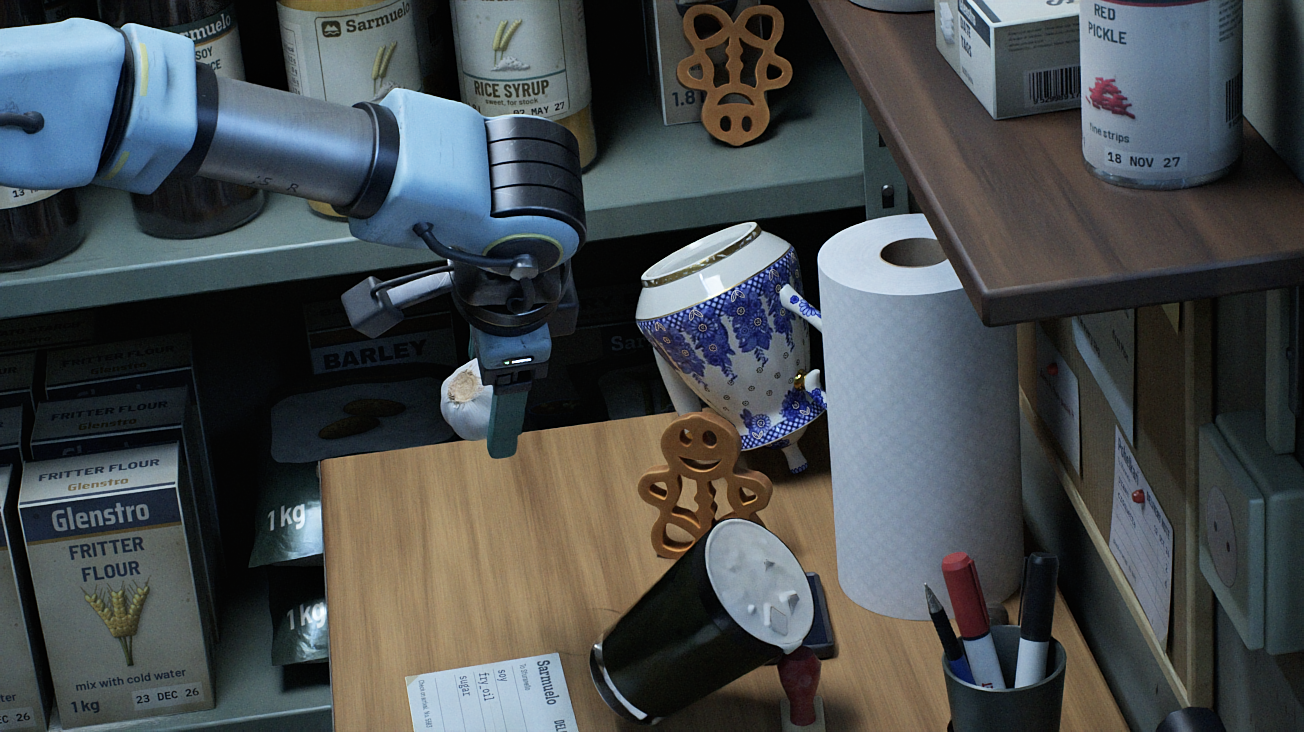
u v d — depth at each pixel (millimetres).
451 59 2564
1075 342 1835
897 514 1890
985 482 1887
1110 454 1792
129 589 2357
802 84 2437
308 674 2448
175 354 2539
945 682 1717
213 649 2464
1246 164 1395
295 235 2245
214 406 2789
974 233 1351
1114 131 1375
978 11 1469
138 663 2386
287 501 2394
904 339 1833
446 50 2585
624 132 2376
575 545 2049
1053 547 2055
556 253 1588
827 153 2300
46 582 2345
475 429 1807
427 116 1552
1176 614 1680
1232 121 1376
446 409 1817
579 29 2265
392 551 2063
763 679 1874
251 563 2377
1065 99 1472
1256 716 1584
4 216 2207
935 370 1841
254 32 2640
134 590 2357
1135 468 1728
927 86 1521
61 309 2227
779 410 2073
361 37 2191
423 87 2261
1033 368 1985
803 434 2103
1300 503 1411
